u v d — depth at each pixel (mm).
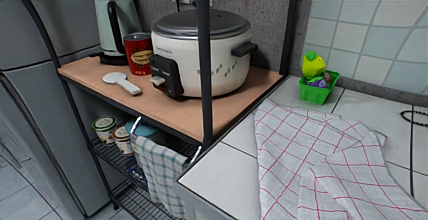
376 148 400
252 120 513
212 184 370
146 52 690
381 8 522
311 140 449
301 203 326
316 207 321
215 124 503
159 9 934
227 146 443
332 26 597
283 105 560
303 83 560
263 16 695
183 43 497
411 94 564
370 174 370
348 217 300
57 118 891
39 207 1265
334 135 453
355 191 332
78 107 948
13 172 1485
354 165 383
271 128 473
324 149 428
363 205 309
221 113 539
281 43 701
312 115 523
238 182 373
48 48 752
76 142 989
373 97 587
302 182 355
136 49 676
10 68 732
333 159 393
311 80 554
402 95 574
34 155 866
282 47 705
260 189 345
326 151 424
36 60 773
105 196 1219
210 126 443
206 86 393
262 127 464
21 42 731
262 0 674
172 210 605
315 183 357
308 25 631
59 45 814
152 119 556
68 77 766
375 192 346
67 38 828
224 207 336
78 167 1034
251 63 795
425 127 482
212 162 410
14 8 704
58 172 967
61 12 787
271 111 510
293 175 379
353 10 552
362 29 559
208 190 361
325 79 580
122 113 1138
